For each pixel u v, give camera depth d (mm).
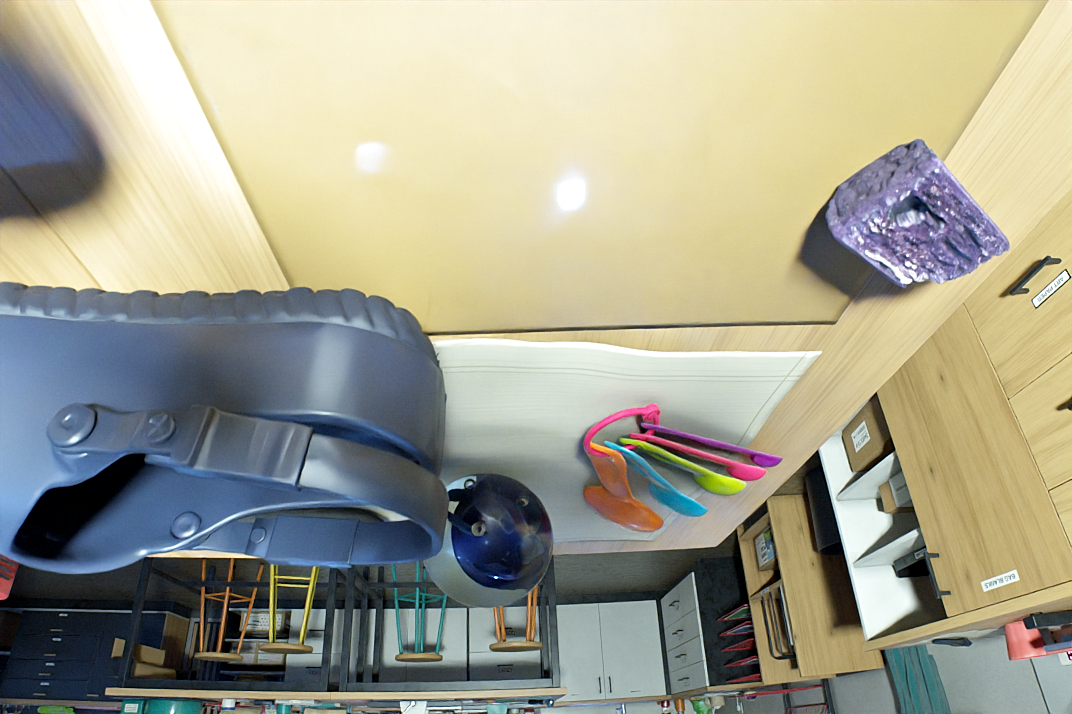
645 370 281
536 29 144
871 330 265
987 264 227
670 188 191
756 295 241
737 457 382
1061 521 1203
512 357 269
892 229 182
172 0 132
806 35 146
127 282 217
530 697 3129
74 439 171
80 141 163
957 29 144
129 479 265
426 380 221
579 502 436
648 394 304
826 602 2977
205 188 182
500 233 206
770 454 383
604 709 5313
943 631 1598
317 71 151
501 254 216
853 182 184
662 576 4838
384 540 233
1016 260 1319
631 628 5110
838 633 2899
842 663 2827
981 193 194
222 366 197
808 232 210
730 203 197
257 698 2972
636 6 140
